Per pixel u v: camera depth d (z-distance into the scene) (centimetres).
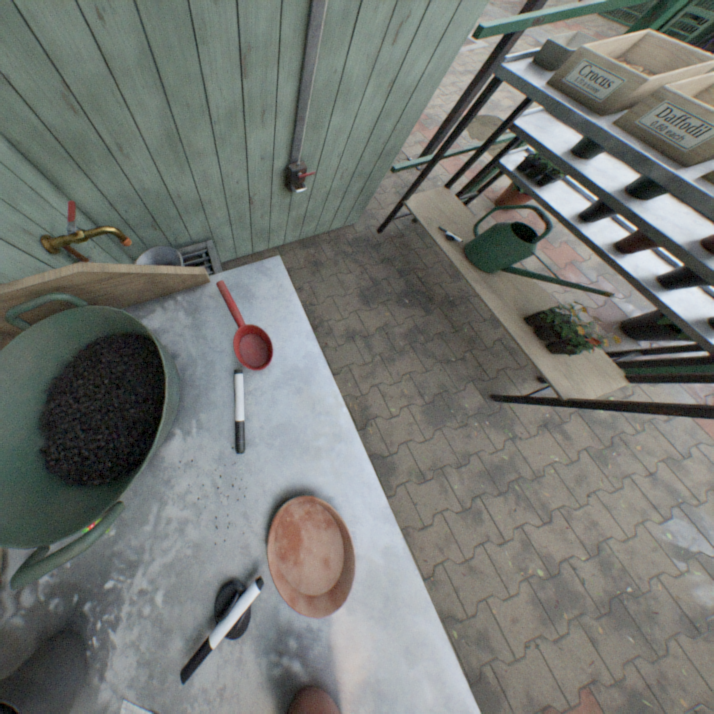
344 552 31.8
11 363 34.8
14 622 30.7
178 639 29.5
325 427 38.5
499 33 72.6
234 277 51.0
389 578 31.0
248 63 62.3
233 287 50.0
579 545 91.6
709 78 55.6
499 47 120.6
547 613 84.7
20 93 54.0
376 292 139.6
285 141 86.7
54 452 35.6
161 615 30.5
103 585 31.8
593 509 95.8
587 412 109.9
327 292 140.9
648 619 83.2
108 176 77.6
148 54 54.9
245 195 104.5
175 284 46.9
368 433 109.9
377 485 35.1
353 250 152.8
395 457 105.7
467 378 118.1
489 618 84.8
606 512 95.3
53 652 27.2
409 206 127.5
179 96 64.1
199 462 37.2
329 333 130.4
